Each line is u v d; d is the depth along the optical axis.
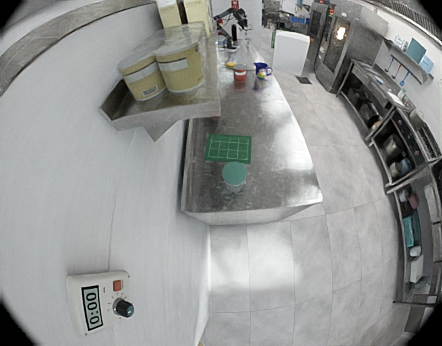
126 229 0.296
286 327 0.809
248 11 2.302
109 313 0.128
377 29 0.791
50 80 0.103
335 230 1.221
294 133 0.789
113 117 0.255
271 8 4.056
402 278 0.591
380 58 1.182
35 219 0.087
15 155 0.064
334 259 1.078
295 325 0.801
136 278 0.281
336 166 1.563
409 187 1.023
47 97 0.106
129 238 0.300
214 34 0.468
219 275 1.172
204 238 1.191
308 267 1.098
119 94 0.267
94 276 0.144
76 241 0.152
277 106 0.904
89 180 0.208
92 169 0.217
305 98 2.194
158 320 0.293
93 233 0.195
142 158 0.406
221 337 0.828
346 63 1.608
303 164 0.693
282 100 0.932
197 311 0.675
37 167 0.102
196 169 0.735
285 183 0.658
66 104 0.147
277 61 2.572
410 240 0.665
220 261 1.238
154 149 0.484
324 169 1.565
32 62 0.057
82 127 0.190
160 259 0.428
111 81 0.253
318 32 1.860
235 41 1.636
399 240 0.902
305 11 2.662
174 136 0.687
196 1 0.303
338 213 1.300
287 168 0.692
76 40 0.123
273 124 0.831
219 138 0.811
